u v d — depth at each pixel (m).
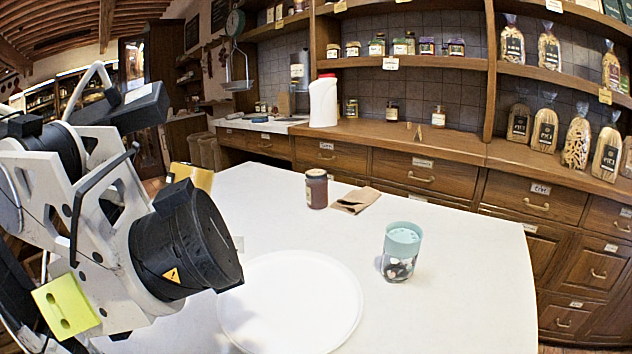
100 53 3.226
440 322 0.316
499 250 0.461
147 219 0.103
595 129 0.562
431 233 0.567
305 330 0.321
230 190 0.858
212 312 0.347
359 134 0.916
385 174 0.921
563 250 0.506
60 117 2.657
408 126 1.021
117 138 0.110
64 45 2.151
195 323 0.316
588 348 0.361
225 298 0.373
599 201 0.385
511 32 0.613
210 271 0.099
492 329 0.271
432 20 0.955
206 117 2.768
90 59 3.100
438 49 0.998
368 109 1.369
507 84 0.837
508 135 0.844
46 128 0.064
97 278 0.075
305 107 1.670
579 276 0.453
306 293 0.400
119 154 0.111
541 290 0.578
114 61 3.472
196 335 0.292
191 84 2.826
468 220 0.605
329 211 0.703
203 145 2.136
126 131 0.146
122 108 0.132
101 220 0.075
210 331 0.306
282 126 1.162
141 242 0.093
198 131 2.719
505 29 0.635
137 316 0.082
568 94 0.630
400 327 0.321
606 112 0.488
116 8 2.109
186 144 2.618
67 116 0.098
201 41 2.413
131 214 0.106
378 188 0.962
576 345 0.434
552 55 0.522
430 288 0.395
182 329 0.297
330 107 1.076
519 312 0.282
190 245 0.095
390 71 1.204
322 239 0.573
